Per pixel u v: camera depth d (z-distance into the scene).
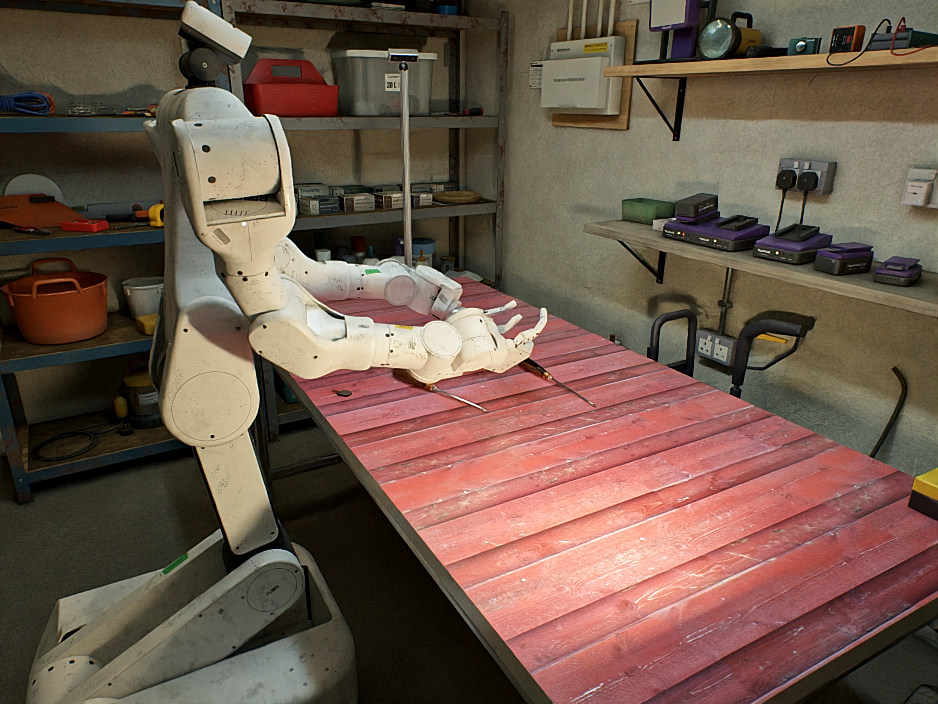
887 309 1.778
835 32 1.575
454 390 1.467
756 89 1.988
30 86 2.438
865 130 1.747
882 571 0.914
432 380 1.211
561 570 0.908
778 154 1.963
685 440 1.258
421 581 2.052
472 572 0.903
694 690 0.727
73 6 2.425
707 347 2.256
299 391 1.497
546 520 1.015
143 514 2.376
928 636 1.843
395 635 1.847
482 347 1.192
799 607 0.847
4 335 2.509
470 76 3.268
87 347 2.396
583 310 2.843
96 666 1.310
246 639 1.303
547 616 0.827
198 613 1.235
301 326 1.019
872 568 0.920
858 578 0.900
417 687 1.686
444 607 1.949
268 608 1.306
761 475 1.143
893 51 1.427
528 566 0.915
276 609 1.315
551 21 2.701
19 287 2.499
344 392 1.441
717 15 2.057
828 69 1.639
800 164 1.867
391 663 1.756
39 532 2.278
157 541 2.232
